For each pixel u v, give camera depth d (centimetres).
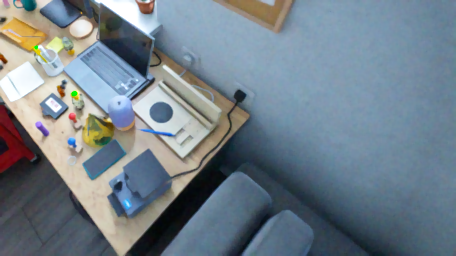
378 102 69.4
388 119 70.3
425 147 68.3
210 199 92.5
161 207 93.8
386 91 66.3
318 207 117.1
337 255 93.7
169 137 104.9
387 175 81.3
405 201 82.6
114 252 152.1
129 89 118.4
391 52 60.5
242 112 109.2
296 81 83.7
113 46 127.8
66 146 109.7
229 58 99.9
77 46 138.9
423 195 77.1
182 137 104.3
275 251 76.0
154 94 116.0
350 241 96.3
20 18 150.4
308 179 110.0
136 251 117.0
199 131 104.9
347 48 66.5
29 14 156.5
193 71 123.9
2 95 127.3
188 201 146.5
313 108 85.4
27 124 117.3
